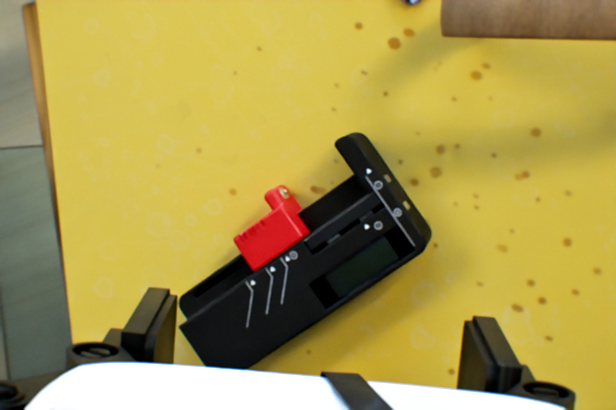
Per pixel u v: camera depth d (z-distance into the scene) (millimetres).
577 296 421
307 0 431
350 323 443
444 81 423
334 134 435
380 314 440
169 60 447
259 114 441
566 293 422
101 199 461
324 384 189
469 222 427
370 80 429
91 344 224
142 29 448
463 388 255
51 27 457
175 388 179
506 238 425
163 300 252
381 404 169
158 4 445
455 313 433
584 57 410
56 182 465
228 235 450
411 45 424
